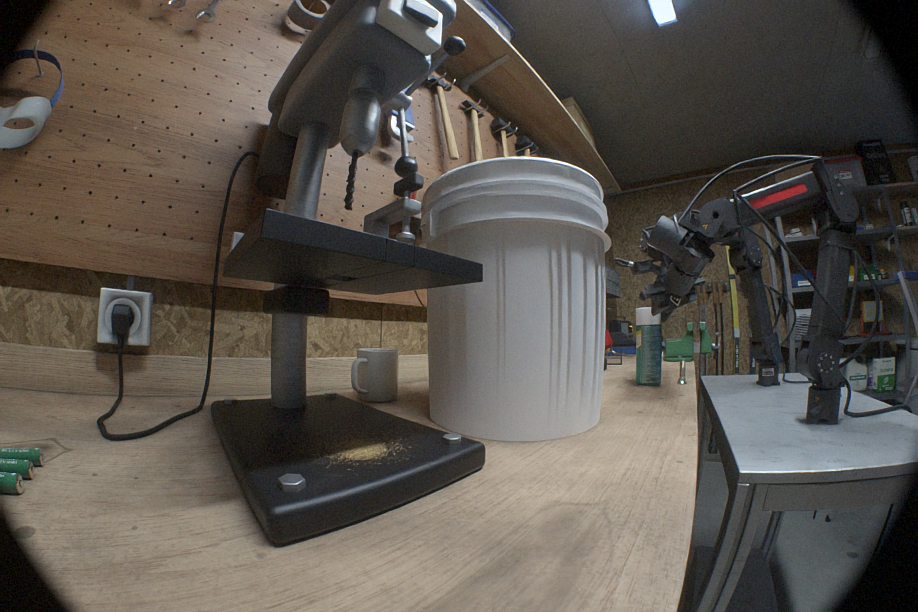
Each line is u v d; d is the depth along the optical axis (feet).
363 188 2.290
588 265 1.228
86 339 0.956
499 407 1.141
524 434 1.110
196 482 0.561
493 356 1.168
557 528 0.527
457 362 1.252
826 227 0.931
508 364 1.146
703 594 0.677
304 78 1.125
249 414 0.971
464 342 1.235
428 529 0.545
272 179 1.455
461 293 1.261
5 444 0.264
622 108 5.070
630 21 3.051
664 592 0.281
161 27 1.047
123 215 1.082
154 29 1.015
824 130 3.506
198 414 1.083
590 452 0.941
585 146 4.892
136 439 0.673
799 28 1.845
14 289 0.633
